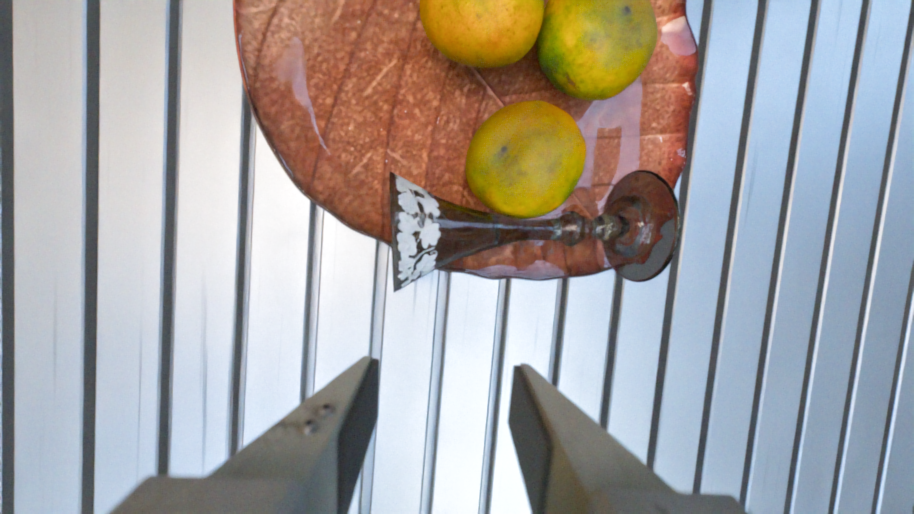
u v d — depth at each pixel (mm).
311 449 58
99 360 257
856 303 337
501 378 298
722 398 327
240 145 258
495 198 224
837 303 335
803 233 324
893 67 322
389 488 292
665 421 321
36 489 258
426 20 217
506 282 302
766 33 304
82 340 255
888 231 336
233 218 261
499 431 301
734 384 327
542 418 76
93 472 274
